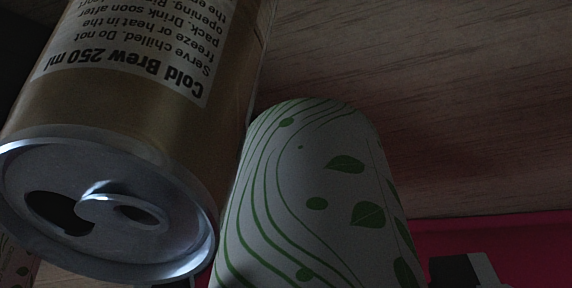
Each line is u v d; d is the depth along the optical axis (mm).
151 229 151
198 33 160
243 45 171
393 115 304
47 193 175
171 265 169
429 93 292
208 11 165
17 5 289
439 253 340
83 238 165
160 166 136
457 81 285
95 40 151
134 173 143
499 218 342
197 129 147
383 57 281
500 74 279
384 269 189
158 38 153
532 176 321
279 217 204
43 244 168
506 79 280
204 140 148
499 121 298
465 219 348
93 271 171
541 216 336
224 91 159
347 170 221
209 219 145
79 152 140
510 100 288
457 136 308
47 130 135
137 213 153
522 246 329
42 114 140
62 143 133
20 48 279
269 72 296
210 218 145
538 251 324
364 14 267
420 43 273
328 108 249
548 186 324
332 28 274
